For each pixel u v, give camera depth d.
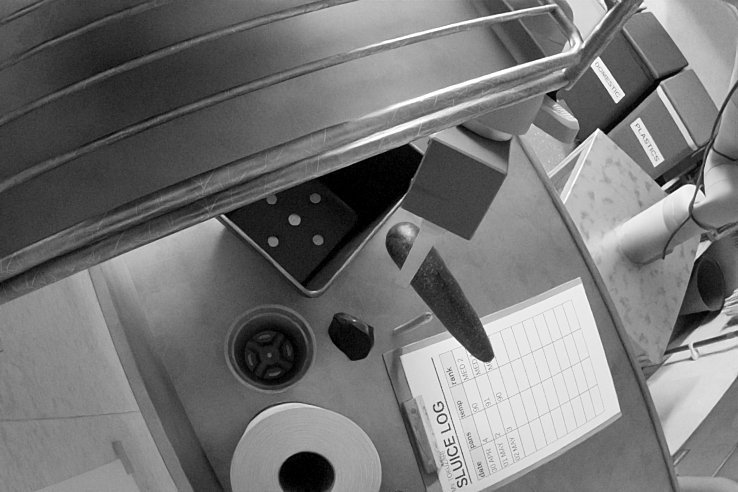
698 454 0.740
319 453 0.336
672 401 1.111
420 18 0.243
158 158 0.199
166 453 0.383
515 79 0.188
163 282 0.595
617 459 0.563
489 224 0.672
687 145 1.285
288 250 0.623
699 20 1.273
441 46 0.237
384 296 0.620
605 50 1.486
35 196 0.187
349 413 0.564
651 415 0.588
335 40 0.231
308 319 0.600
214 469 0.521
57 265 0.160
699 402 0.971
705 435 0.790
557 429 0.572
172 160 0.200
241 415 0.549
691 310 1.523
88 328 0.355
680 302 0.833
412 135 0.196
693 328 1.524
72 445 0.216
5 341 0.196
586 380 0.600
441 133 0.344
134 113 0.205
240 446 0.332
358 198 0.633
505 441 0.562
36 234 0.181
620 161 0.934
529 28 0.302
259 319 0.538
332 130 0.167
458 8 0.250
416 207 0.367
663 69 1.318
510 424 0.570
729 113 0.475
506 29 0.243
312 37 0.230
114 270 0.495
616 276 0.836
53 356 0.253
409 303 0.620
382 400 0.573
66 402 0.240
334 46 0.229
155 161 0.199
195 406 0.546
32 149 0.194
